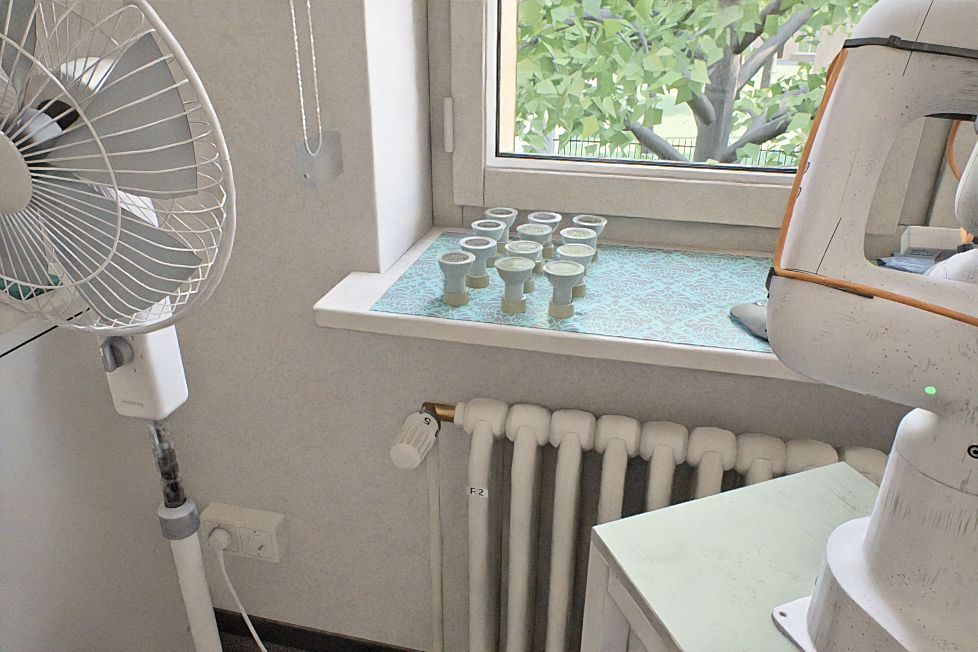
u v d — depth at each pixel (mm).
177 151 598
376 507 1215
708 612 547
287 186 999
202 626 986
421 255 1083
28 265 736
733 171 1085
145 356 783
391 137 1005
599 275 1011
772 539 621
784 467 882
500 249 1091
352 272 1020
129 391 808
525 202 1153
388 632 1341
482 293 948
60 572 1036
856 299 418
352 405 1134
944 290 406
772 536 625
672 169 1097
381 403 1119
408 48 1034
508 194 1155
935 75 446
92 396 1062
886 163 1006
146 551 1223
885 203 1028
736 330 849
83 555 1078
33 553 984
